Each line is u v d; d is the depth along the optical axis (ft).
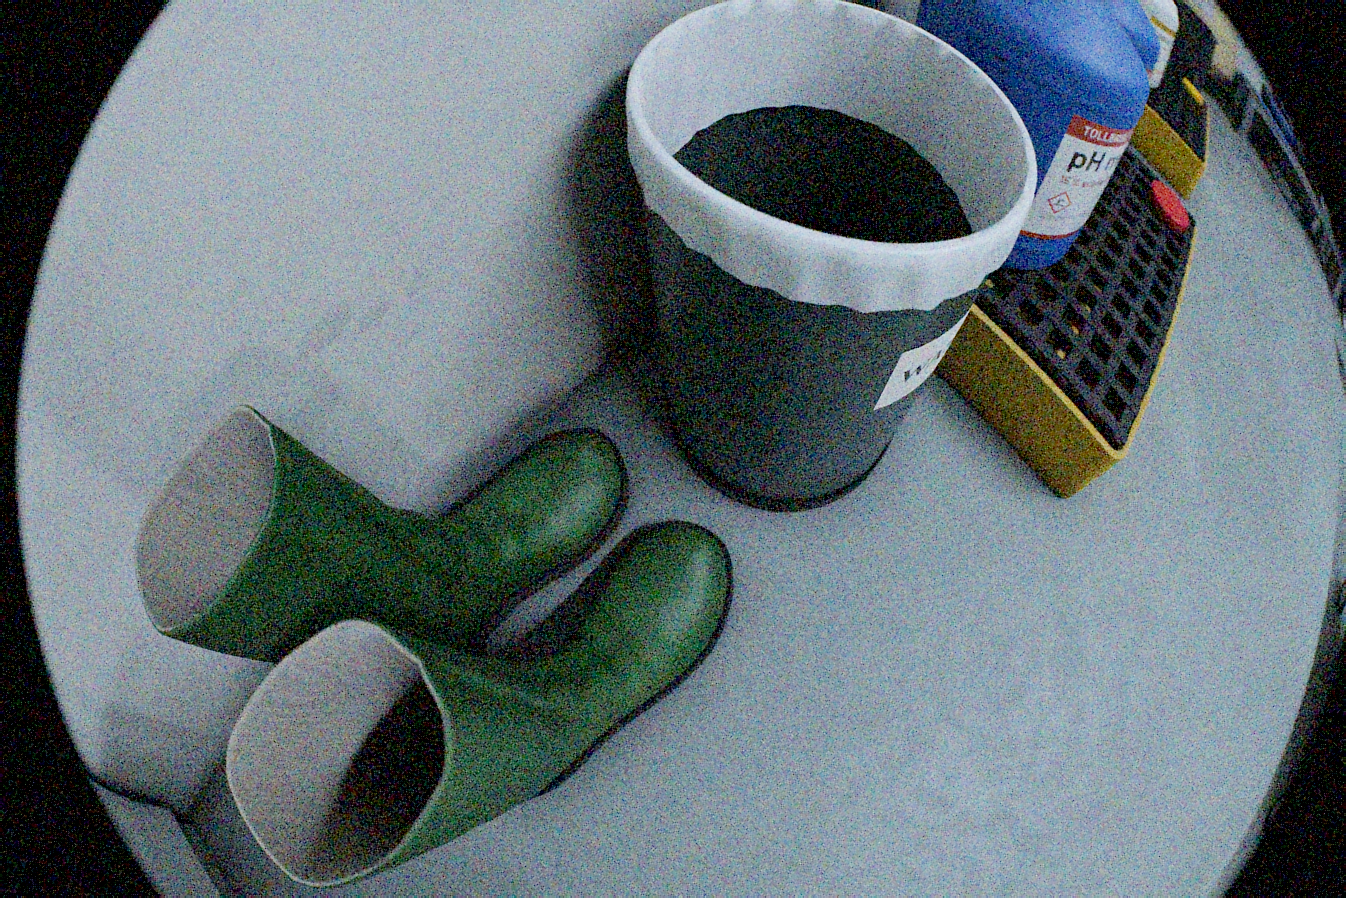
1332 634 1.373
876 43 1.146
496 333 1.562
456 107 0.967
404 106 0.872
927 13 1.229
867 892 1.481
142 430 0.752
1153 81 2.258
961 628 1.769
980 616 1.778
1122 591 1.768
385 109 0.844
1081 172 1.249
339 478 0.970
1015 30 0.985
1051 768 1.574
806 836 1.566
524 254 1.434
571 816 1.601
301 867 0.522
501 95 1.026
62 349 0.425
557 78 1.095
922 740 1.653
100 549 0.714
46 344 0.354
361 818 0.804
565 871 1.534
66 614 0.575
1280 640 1.555
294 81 0.642
